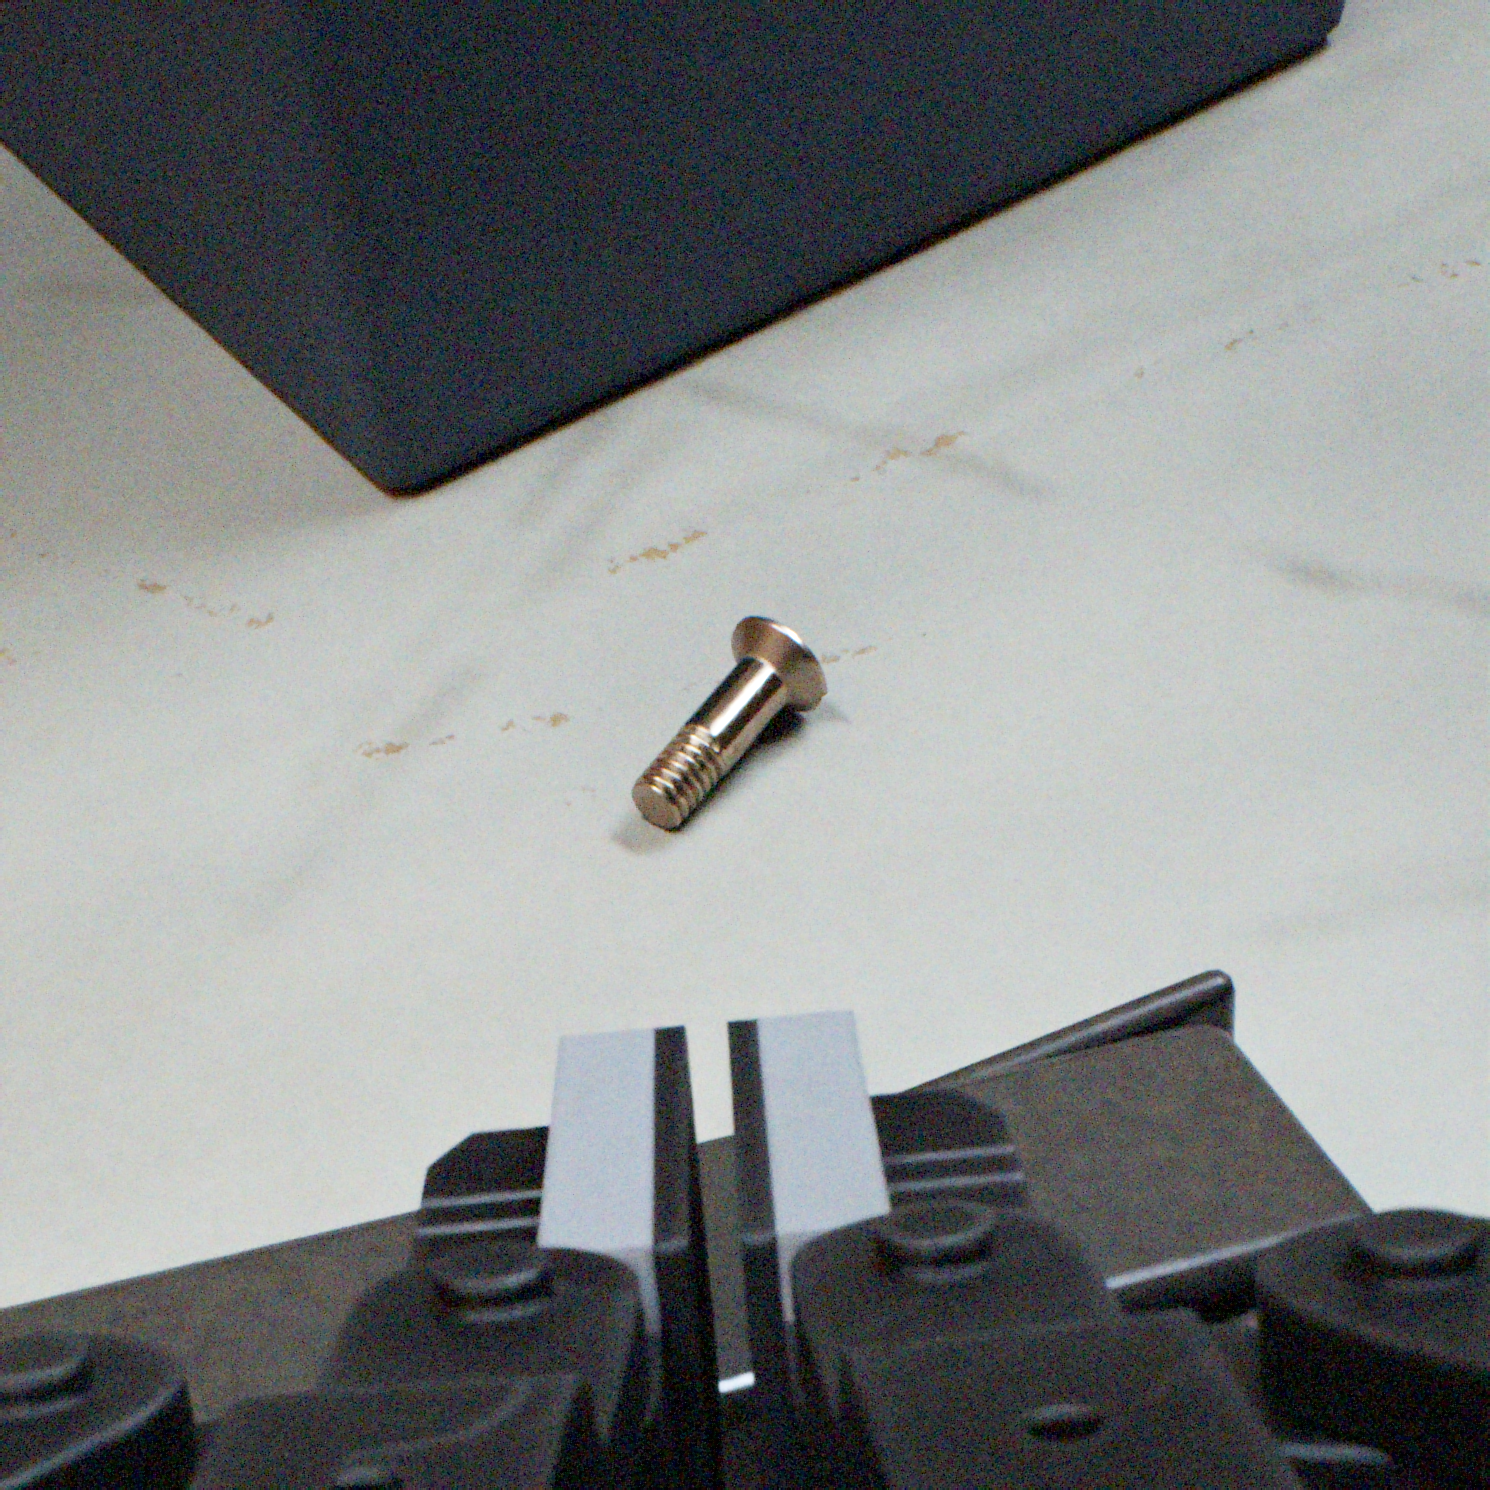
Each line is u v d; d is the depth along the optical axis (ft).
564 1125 0.524
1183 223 1.116
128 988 0.936
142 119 1.085
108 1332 0.640
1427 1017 0.868
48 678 1.032
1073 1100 0.704
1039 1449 0.342
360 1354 0.432
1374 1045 0.863
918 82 1.077
